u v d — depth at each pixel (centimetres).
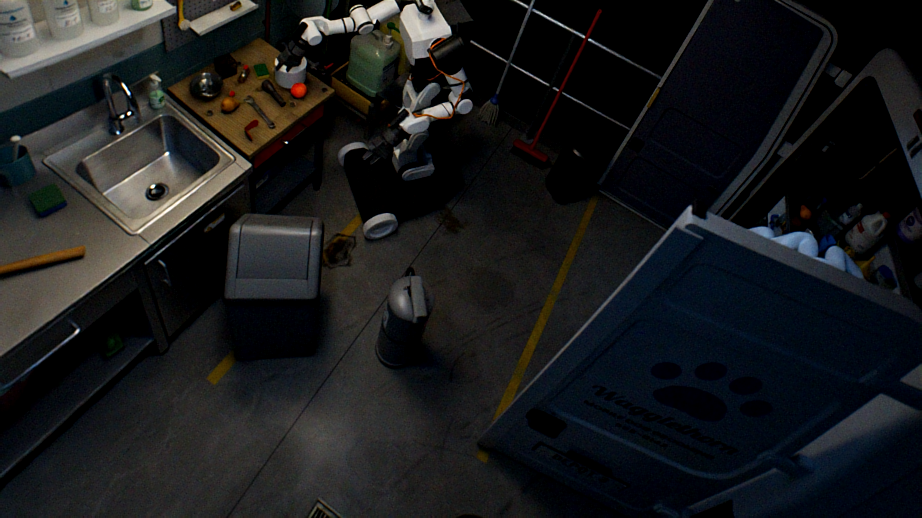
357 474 171.6
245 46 233.2
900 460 120.3
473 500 177.6
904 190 260.7
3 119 136.6
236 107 202.3
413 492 173.2
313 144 297.6
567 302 272.4
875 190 268.3
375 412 191.1
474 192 316.2
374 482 171.5
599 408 152.6
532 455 186.2
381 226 259.8
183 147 188.4
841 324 105.3
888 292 103.0
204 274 179.9
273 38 255.0
